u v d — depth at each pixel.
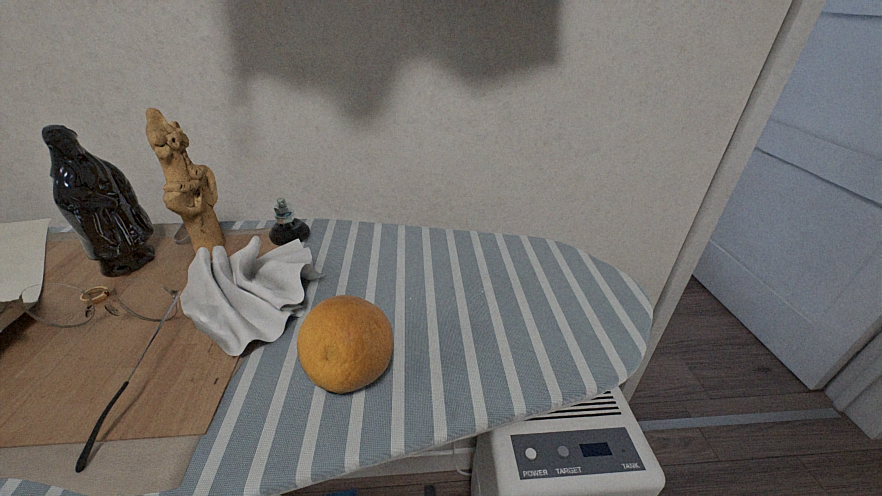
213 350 0.321
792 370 1.332
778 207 1.362
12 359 0.313
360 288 0.391
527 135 0.542
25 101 0.471
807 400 1.253
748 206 1.480
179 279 0.396
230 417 0.275
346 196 0.577
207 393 0.288
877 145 1.069
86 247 0.376
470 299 0.378
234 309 0.319
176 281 0.394
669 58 0.497
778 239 1.369
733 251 1.560
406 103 0.505
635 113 0.535
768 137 1.369
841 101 1.150
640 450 0.652
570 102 0.520
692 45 0.490
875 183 1.068
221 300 0.319
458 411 0.280
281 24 0.445
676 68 0.505
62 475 0.242
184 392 0.288
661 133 0.555
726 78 0.517
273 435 0.265
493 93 0.506
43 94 0.468
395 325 0.349
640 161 0.579
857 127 1.114
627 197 0.613
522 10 0.454
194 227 0.401
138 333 0.336
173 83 0.472
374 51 0.468
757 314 1.454
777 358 1.391
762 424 1.184
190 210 0.381
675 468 1.077
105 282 0.392
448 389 0.295
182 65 0.461
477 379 0.302
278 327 0.337
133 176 0.535
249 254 0.368
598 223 0.639
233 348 0.312
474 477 0.911
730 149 0.570
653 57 0.495
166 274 0.403
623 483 0.614
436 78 0.490
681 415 1.208
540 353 0.324
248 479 0.241
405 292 0.386
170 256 0.429
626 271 0.705
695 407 1.231
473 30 0.462
